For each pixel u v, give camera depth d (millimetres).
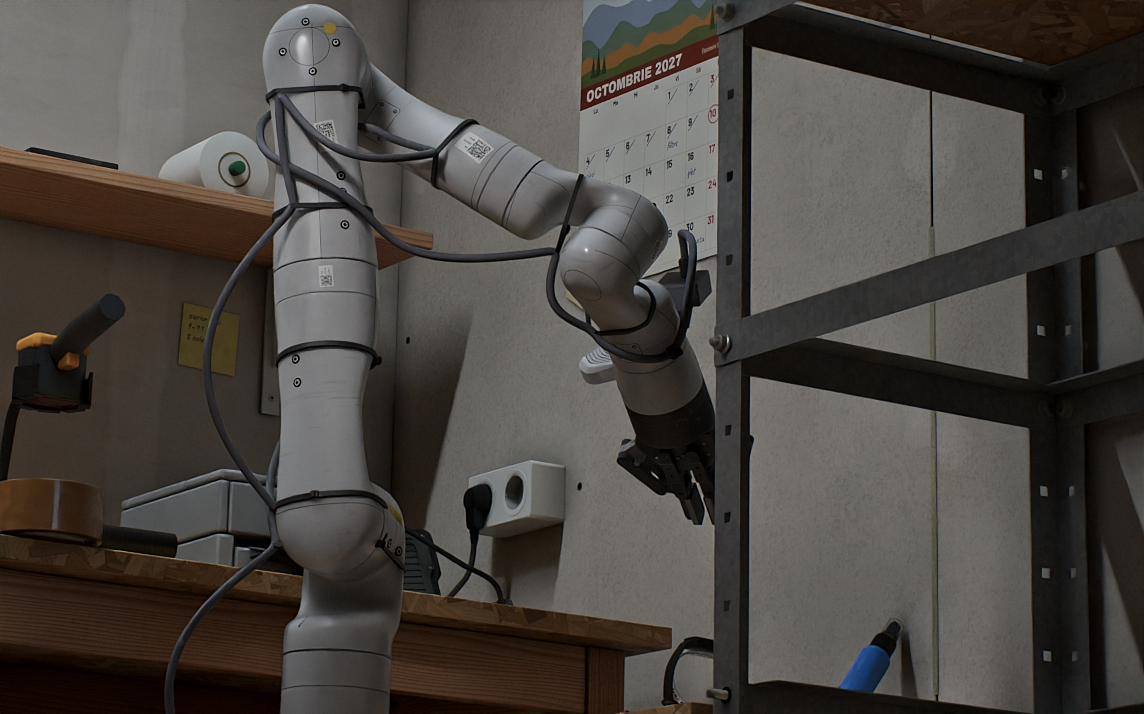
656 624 3549
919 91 3323
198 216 3835
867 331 3328
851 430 3322
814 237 3429
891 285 2667
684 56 3686
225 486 3561
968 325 3197
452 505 3943
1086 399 3013
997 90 3093
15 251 3875
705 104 3635
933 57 3060
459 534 3918
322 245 2890
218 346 3986
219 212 3816
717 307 2870
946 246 3245
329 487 2821
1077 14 2953
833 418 3350
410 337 4094
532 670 3391
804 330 2754
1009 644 3070
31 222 3885
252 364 4007
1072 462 3018
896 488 3247
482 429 3915
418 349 4072
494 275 3951
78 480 3853
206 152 3858
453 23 4136
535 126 3930
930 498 3201
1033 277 3069
